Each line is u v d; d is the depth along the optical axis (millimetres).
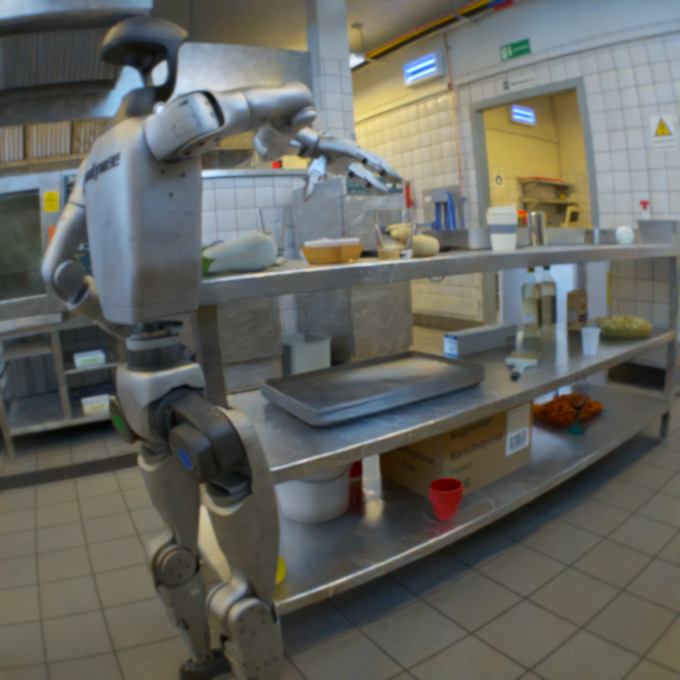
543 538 1453
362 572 1097
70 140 4211
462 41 4144
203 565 1441
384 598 1264
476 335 1784
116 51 646
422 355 1609
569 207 6673
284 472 964
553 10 3232
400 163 5247
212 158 6642
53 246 758
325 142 893
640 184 3026
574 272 2352
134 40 622
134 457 2331
